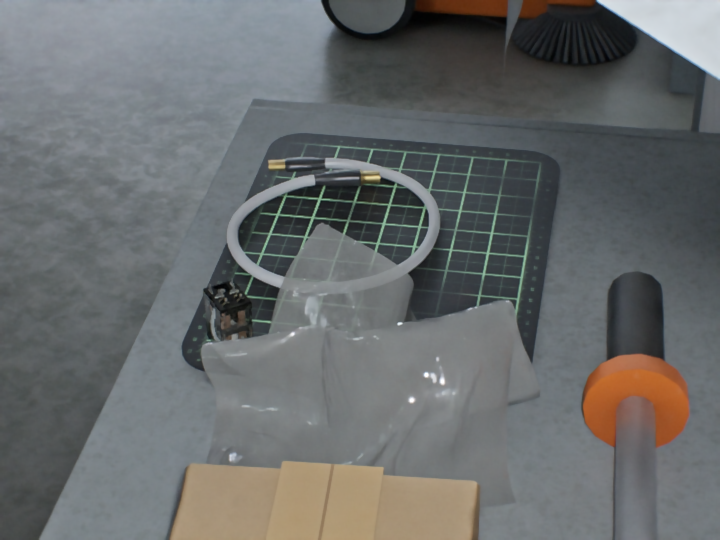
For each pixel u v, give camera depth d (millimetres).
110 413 969
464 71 3233
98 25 3421
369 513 734
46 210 2814
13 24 3428
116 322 2539
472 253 1103
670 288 1071
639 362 908
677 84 3139
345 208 1152
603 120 3062
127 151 2981
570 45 3257
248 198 1165
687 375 994
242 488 750
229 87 3185
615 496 860
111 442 947
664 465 926
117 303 2582
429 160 1207
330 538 721
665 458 931
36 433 2318
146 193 2858
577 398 977
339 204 1157
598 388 914
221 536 723
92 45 3343
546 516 892
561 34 3263
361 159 1209
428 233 1111
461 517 732
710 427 953
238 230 1130
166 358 1013
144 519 892
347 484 751
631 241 1118
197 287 1077
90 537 881
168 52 3314
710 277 1081
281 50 3317
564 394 980
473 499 744
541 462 929
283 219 1141
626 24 3343
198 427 957
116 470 926
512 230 1127
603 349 1017
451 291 1066
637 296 983
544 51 3268
